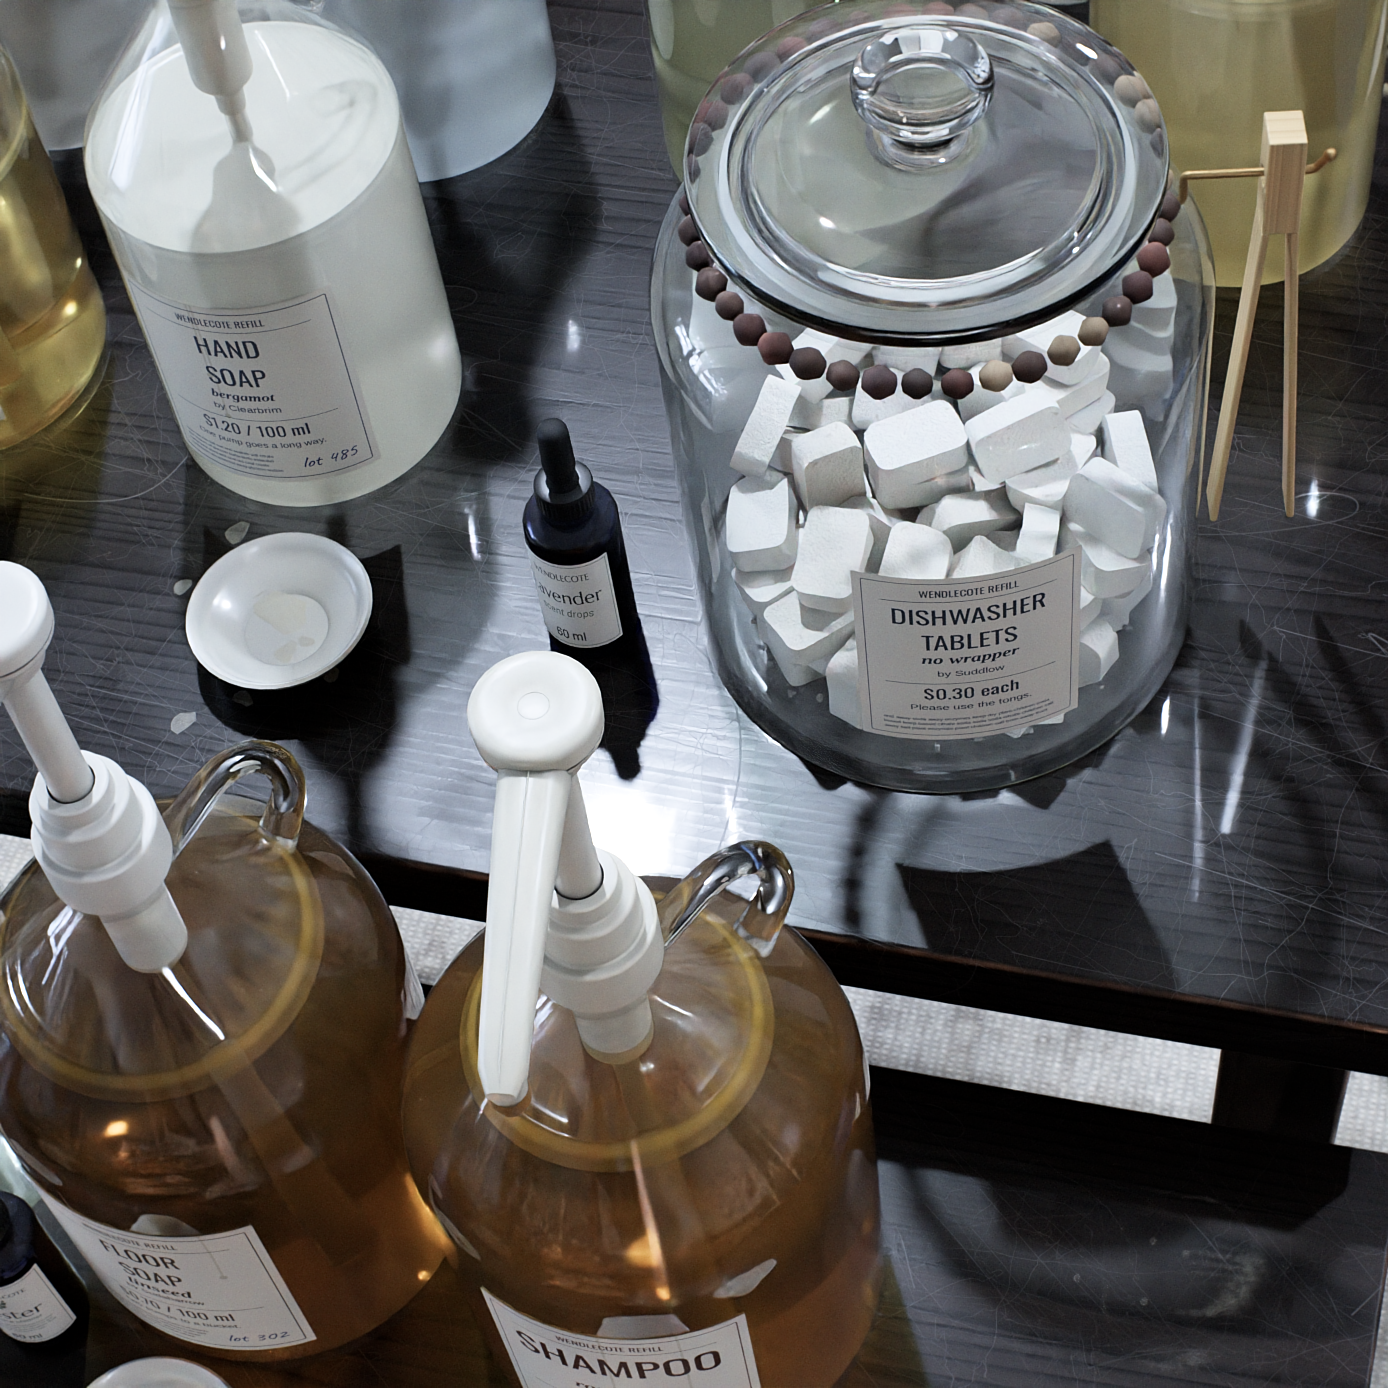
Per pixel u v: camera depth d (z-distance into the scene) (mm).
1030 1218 1146
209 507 1268
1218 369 1259
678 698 1190
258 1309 1073
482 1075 752
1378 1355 1911
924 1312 1129
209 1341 1104
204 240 1101
